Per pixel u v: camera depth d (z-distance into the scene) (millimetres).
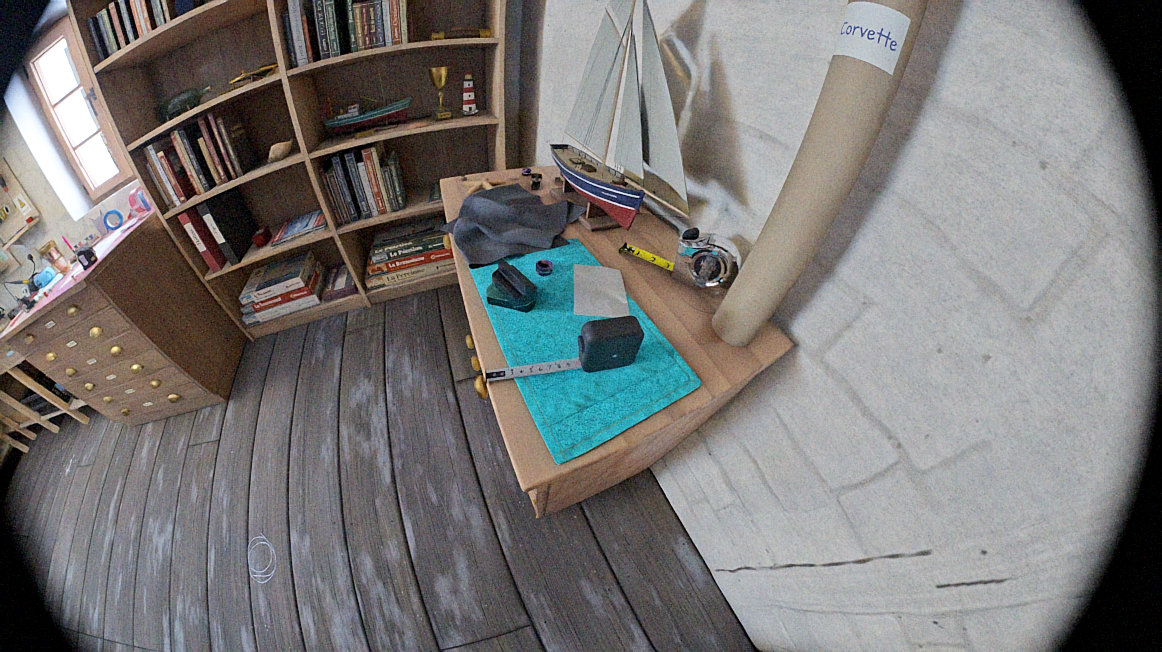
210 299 812
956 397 148
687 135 462
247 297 936
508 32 955
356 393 995
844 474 295
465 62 974
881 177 201
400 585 564
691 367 318
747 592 496
